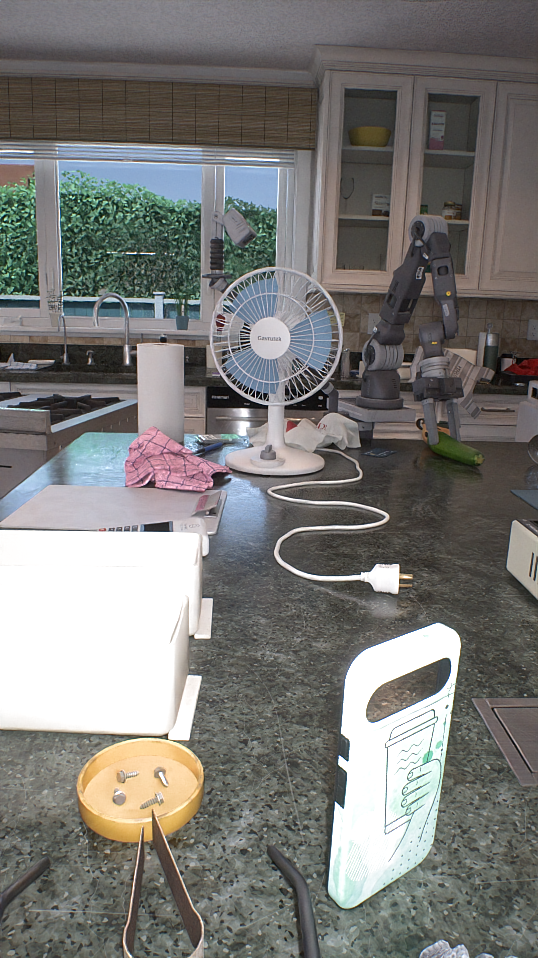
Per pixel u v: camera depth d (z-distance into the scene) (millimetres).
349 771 327
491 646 655
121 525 969
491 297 3333
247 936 340
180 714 522
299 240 3545
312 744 498
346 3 2549
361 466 1405
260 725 519
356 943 337
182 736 496
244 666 605
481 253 3294
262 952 331
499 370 3764
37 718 494
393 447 1615
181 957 327
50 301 3644
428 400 1508
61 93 3331
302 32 2841
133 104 3292
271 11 2643
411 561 875
